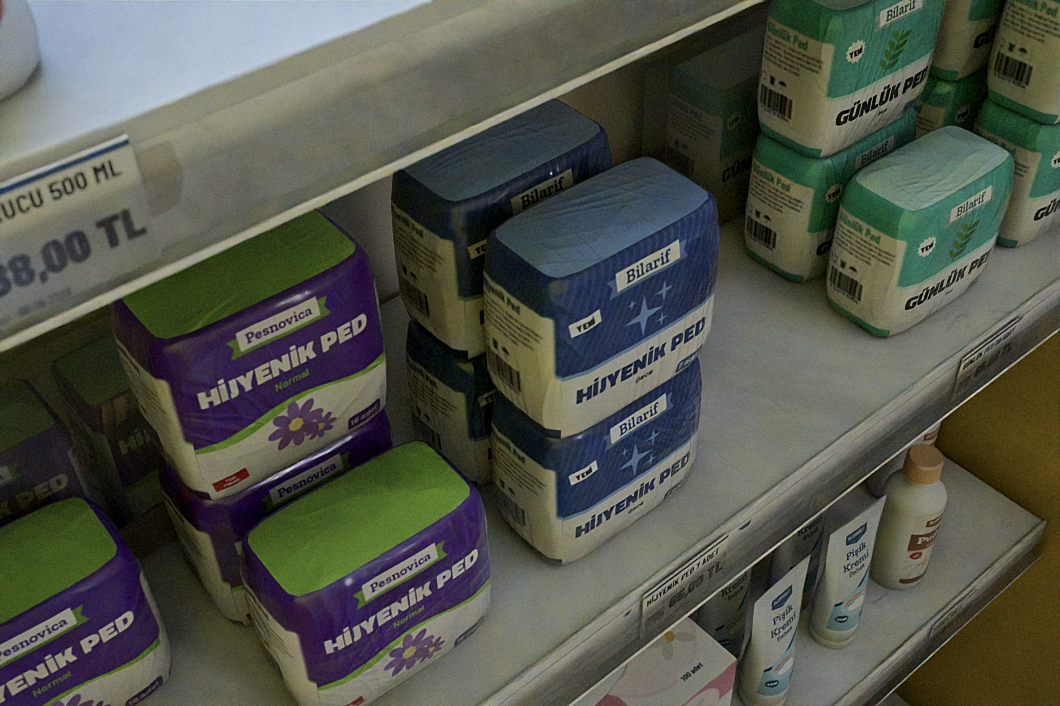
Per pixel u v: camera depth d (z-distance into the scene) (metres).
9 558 0.510
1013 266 0.785
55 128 0.289
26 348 0.635
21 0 0.295
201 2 0.335
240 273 0.498
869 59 0.678
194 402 0.486
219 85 0.298
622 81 0.835
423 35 0.331
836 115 0.691
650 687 0.811
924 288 0.714
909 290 0.708
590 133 0.570
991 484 1.129
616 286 0.507
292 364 0.505
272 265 0.502
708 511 0.641
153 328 0.474
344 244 0.511
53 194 0.281
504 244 0.510
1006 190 0.718
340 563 0.505
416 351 0.613
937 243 0.694
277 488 0.545
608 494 0.593
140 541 0.616
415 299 0.587
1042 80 0.717
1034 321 0.775
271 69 0.306
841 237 0.717
